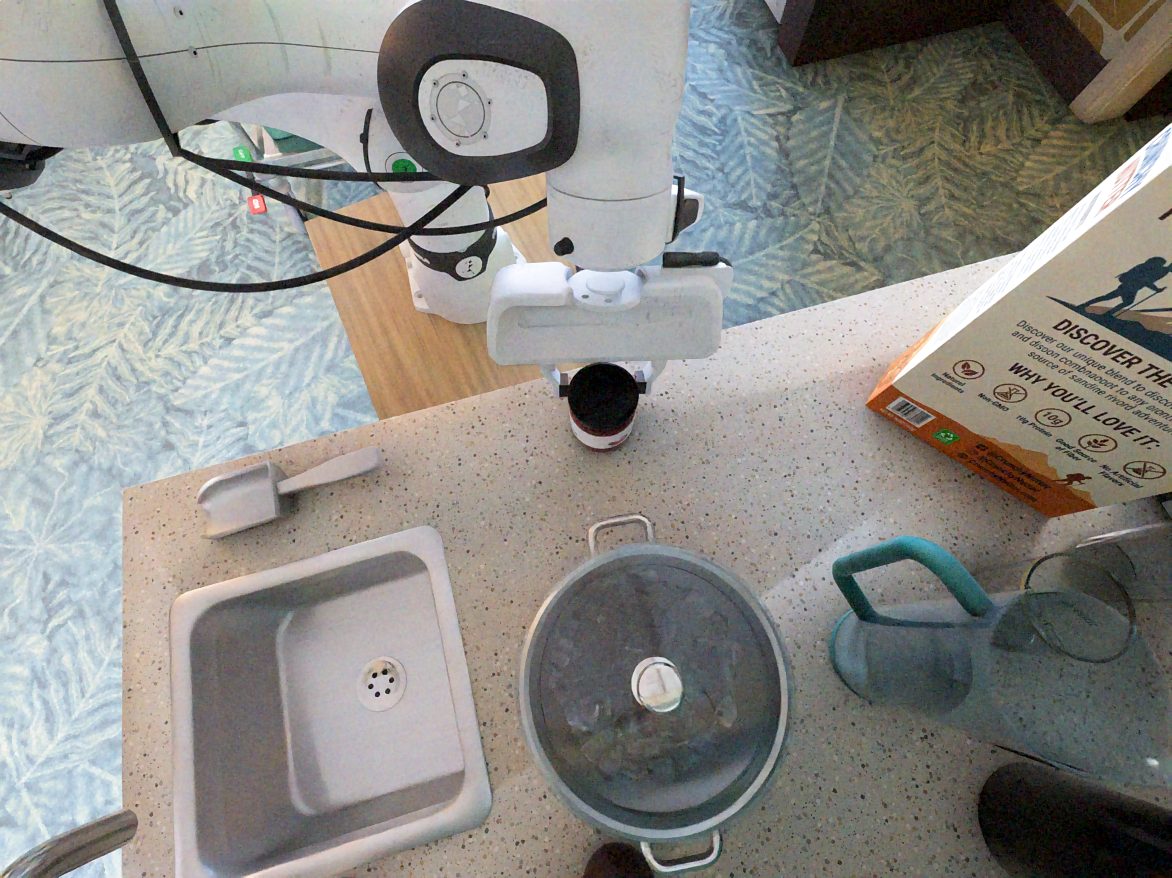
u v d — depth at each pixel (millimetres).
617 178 316
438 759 561
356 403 1544
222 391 1563
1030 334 367
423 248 653
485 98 271
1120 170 310
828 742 442
